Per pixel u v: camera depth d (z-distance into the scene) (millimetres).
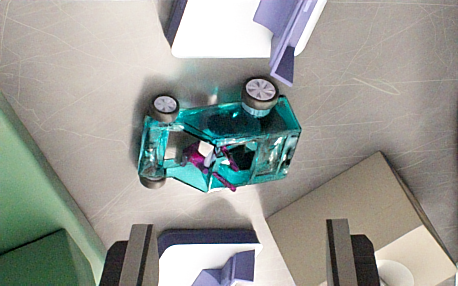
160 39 572
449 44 682
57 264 617
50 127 598
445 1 642
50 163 626
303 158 730
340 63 654
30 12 519
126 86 593
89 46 555
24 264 622
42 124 593
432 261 772
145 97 608
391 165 784
